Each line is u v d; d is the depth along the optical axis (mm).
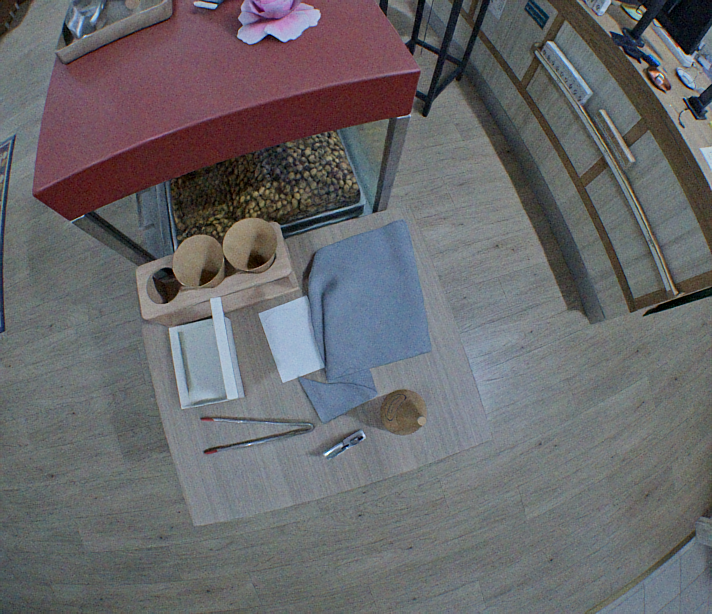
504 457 1459
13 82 2015
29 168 1791
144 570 1313
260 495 606
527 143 1659
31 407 1470
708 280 862
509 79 1578
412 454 626
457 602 1302
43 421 1458
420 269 702
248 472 616
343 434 634
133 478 1418
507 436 1480
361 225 721
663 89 825
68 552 1304
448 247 1671
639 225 1077
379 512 1409
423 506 1414
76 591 1250
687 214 890
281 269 583
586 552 1336
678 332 1586
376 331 672
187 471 613
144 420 1480
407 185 1741
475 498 1420
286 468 619
